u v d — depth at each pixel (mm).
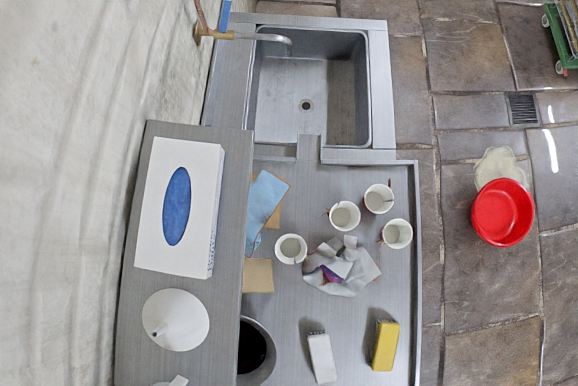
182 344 440
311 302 884
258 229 979
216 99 1288
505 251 1648
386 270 942
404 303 879
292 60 1675
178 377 375
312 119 1521
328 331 831
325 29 1473
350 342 810
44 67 377
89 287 421
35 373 233
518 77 2288
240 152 670
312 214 1043
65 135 417
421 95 2211
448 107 2167
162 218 533
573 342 1242
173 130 686
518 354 1267
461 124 2103
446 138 2053
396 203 1065
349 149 1205
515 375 1186
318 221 1030
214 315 494
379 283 919
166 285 517
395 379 730
